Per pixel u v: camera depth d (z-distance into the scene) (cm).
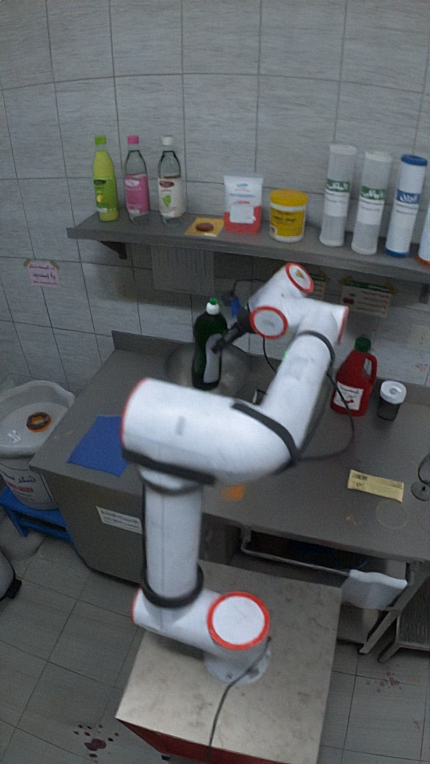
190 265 141.1
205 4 87.9
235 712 84.8
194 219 124.3
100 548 160.1
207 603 82.4
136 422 61.9
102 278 153.0
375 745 143.3
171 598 78.6
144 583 81.5
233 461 59.5
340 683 161.9
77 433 140.1
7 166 130.6
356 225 107.0
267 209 122.7
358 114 98.9
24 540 205.3
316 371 74.0
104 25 95.4
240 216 113.8
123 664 166.1
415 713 151.3
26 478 166.5
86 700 154.1
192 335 160.1
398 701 155.4
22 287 164.7
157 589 78.6
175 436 60.6
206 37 93.9
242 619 79.9
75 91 109.8
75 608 182.3
